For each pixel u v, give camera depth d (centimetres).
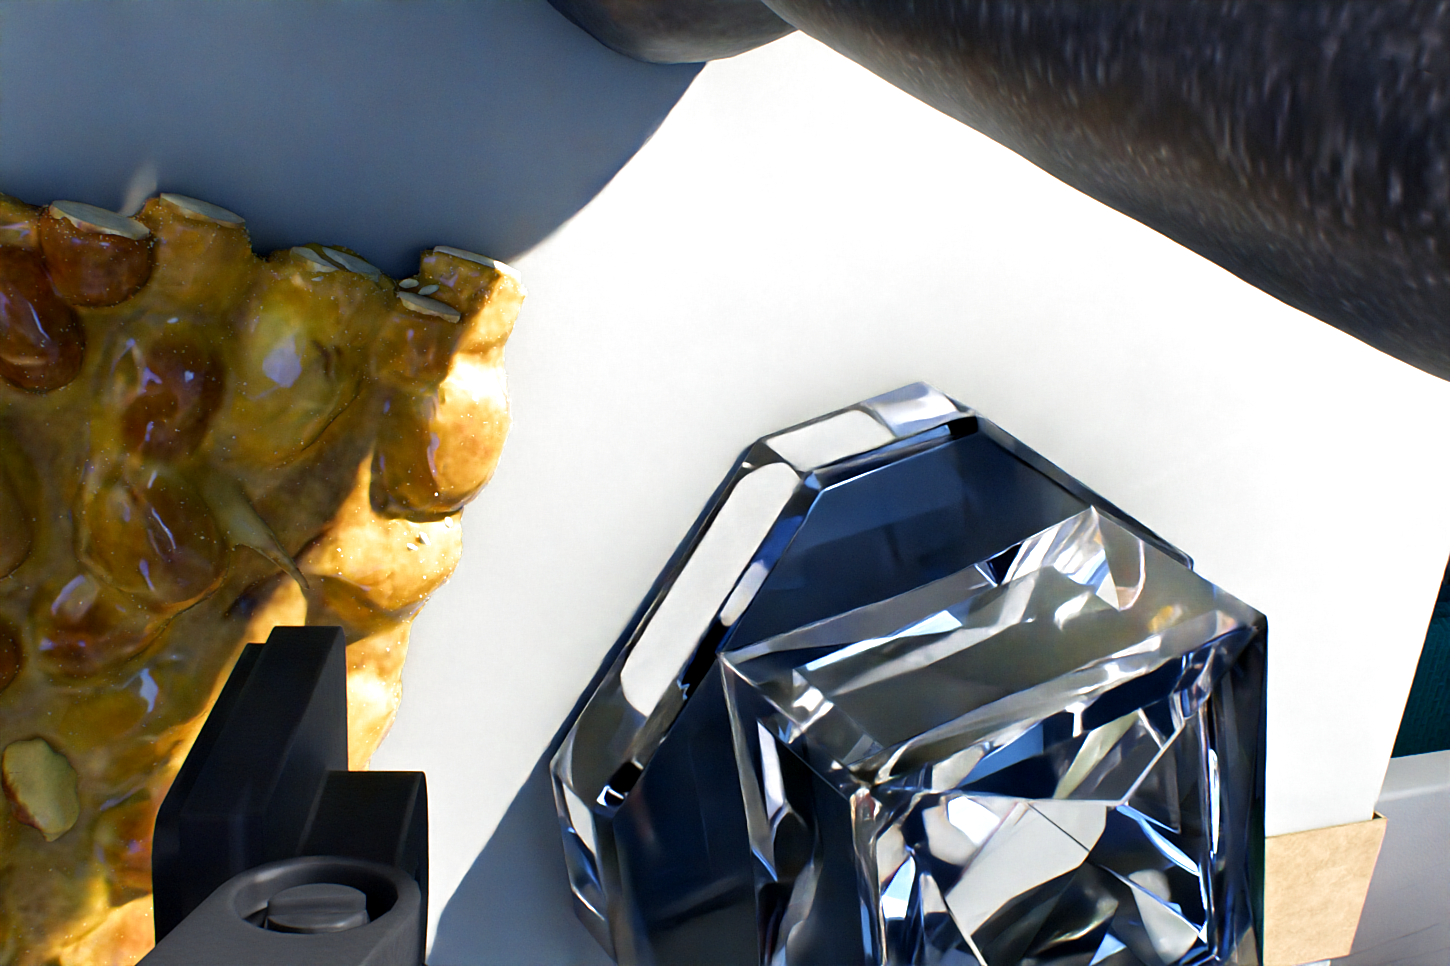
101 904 22.5
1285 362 29.2
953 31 15.1
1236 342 28.6
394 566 22.4
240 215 21.2
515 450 23.8
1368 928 96.2
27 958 22.6
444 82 21.8
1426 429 31.2
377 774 15.8
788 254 24.6
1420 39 11.1
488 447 22.3
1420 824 95.2
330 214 21.7
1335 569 31.4
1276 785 32.6
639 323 24.0
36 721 21.6
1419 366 12.7
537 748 25.4
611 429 24.3
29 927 22.3
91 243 19.5
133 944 22.6
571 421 24.0
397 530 22.5
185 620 22.0
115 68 20.1
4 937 22.1
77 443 20.8
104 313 20.3
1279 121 12.0
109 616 21.1
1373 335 12.6
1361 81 11.4
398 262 22.2
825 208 24.6
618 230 23.4
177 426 20.7
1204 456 29.2
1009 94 14.7
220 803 13.2
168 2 20.1
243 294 21.0
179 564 20.9
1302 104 11.8
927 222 25.4
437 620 24.1
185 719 22.2
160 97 20.4
